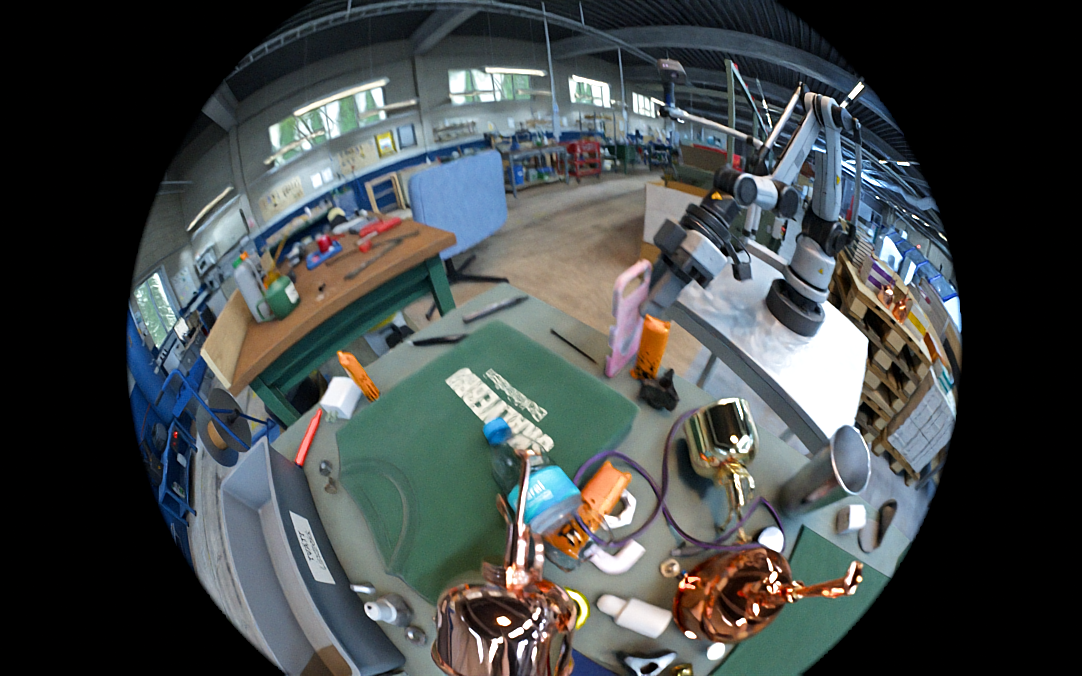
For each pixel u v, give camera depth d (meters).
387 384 0.417
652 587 0.185
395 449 0.291
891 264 2.275
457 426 0.314
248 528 0.147
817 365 0.321
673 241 0.284
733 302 0.464
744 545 0.155
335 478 0.287
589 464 0.258
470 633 0.095
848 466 0.139
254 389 0.384
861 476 0.108
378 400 0.340
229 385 0.296
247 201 2.396
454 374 0.374
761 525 0.199
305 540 0.165
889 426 0.549
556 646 0.098
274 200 3.035
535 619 0.108
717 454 0.218
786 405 0.307
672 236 0.280
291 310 0.464
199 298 1.877
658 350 0.330
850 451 0.142
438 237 0.617
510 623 0.103
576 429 0.299
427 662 0.115
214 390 0.665
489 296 0.574
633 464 0.286
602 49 4.246
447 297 0.748
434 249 0.607
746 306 0.453
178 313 1.152
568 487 0.202
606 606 0.166
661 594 0.176
